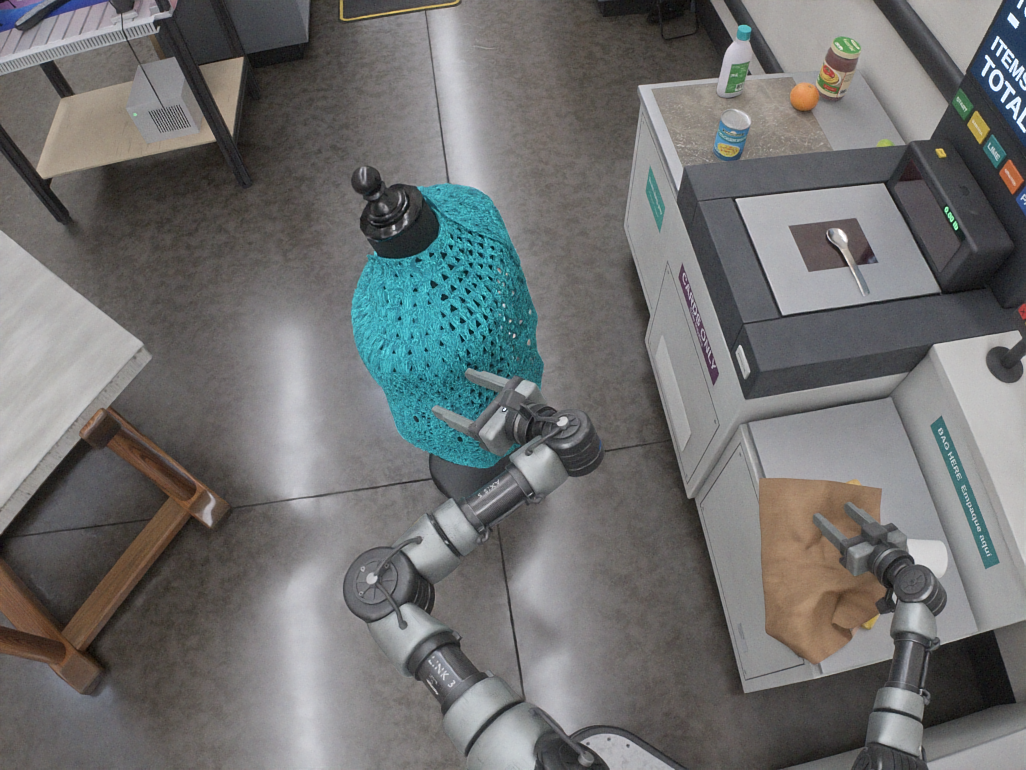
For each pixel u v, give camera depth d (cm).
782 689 175.0
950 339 126.6
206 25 272.8
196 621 188.5
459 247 119.3
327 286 240.3
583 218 249.8
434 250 114.4
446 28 305.7
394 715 176.1
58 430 134.9
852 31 187.6
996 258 122.8
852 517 125.1
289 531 200.3
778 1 227.6
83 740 172.7
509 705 74.7
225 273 245.1
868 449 138.1
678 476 204.0
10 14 201.1
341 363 225.8
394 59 296.6
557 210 252.0
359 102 284.1
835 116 176.9
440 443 134.3
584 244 244.4
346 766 170.2
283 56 296.9
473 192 130.8
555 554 194.8
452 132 272.9
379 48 301.0
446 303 116.3
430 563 86.7
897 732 88.7
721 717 172.7
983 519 117.5
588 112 275.6
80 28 191.6
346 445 212.4
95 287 245.4
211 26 273.8
